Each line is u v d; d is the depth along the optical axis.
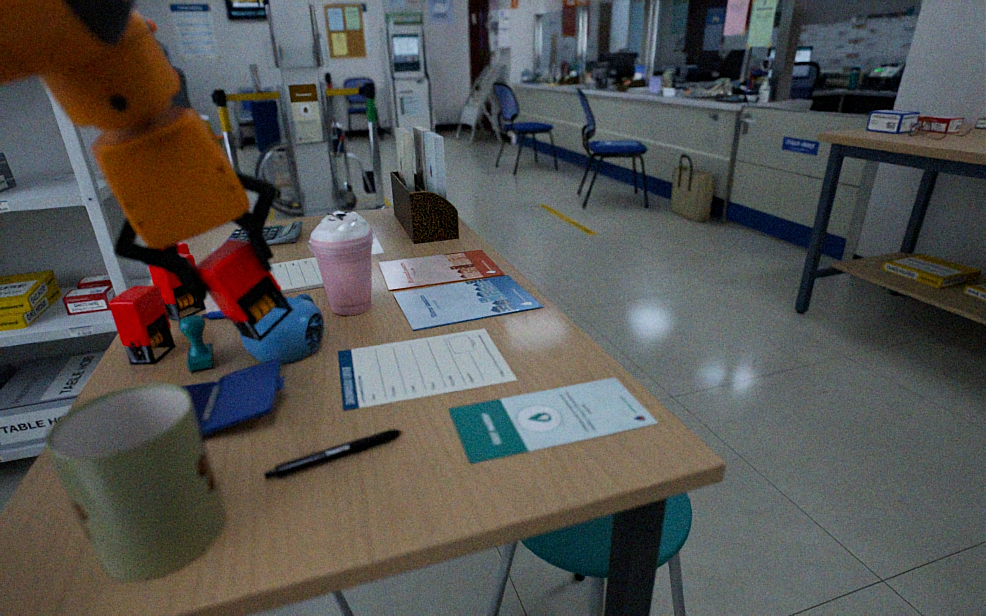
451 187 5.165
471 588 1.263
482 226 3.958
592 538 0.827
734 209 3.768
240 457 0.558
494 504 0.492
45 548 0.457
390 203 4.662
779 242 3.464
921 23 2.474
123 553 0.412
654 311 2.593
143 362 0.737
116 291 1.490
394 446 0.570
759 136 3.462
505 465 0.539
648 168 4.653
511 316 0.847
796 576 1.267
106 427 0.453
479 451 0.558
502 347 0.758
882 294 2.697
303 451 0.565
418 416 0.617
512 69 7.202
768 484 1.540
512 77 7.242
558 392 0.652
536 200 4.618
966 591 1.222
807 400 1.903
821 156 3.065
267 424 0.609
